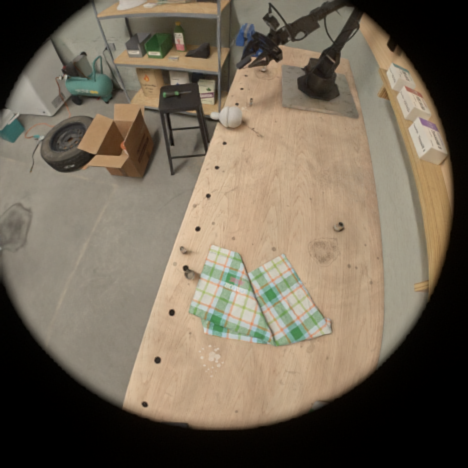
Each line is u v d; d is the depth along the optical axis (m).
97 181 1.773
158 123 2.107
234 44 1.689
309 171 0.722
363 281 0.542
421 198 0.347
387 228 0.588
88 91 2.081
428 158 0.372
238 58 1.794
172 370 0.450
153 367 0.452
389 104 0.673
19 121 2.237
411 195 0.509
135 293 1.343
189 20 1.582
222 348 0.475
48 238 1.519
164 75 2.130
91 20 1.671
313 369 0.445
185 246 0.598
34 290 1.322
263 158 0.750
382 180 0.662
